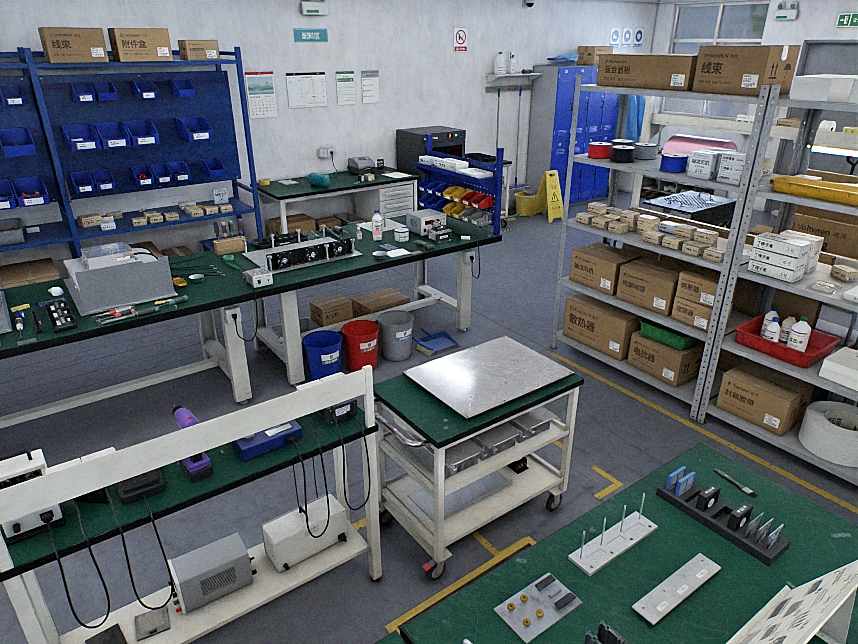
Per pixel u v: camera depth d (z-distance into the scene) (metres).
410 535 2.820
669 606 1.524
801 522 1.814
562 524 2.883
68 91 4.619
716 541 1.746
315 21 5.881
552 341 4.512
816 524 1.807
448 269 6.099
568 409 2.719
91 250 3.527
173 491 1.912
